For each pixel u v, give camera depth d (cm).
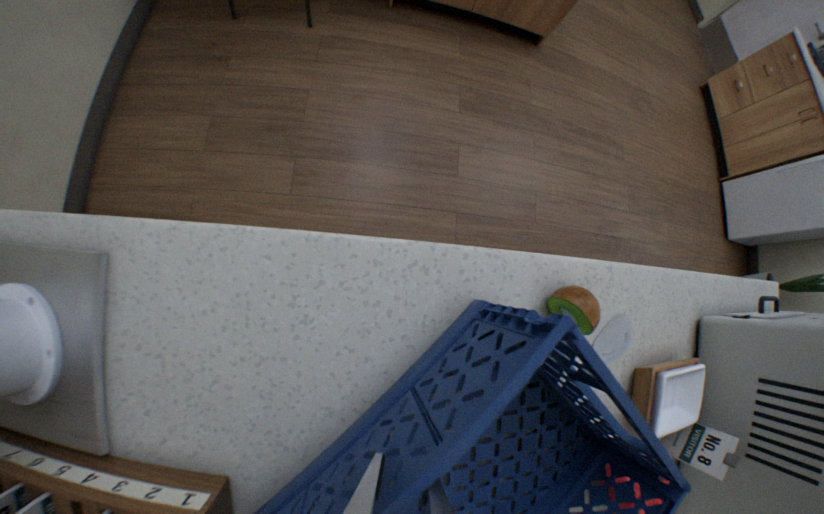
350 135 116.1
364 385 23.8
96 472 15.3
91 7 67.7
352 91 117.8
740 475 22.2
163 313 20.6
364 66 119.9
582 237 136.8
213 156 103.5
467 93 129.6
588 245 137.4
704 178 171.5
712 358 30.2
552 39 146.7
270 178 108.0
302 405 22.5
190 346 20.9
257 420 21.6
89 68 77.0
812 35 106.2
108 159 92.7
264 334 22.4
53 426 15.9
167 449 19.4
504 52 137.2
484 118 130.2
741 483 21.7
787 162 123.6
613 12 166.9
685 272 33.9
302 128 112.1
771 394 21.4
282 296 23.0
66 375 16.8
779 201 128.8
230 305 22.0
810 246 129.7
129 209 94.1
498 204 127.7
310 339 23.2
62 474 13.4
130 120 95.7
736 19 164.0
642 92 161.9
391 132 119.9
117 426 18.5
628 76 160.1
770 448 19.8
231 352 21.7
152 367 19.9
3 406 14.5
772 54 118.6
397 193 118.3
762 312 31.7
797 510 14.6
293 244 23.5
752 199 148.3
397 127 120.7
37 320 15.8
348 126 116.2
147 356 19.9
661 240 151.8
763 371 23.0
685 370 26.3
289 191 109.3
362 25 121.4
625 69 160.3
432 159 122.8
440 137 124.5
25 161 59.7
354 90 118.0
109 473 15.8
